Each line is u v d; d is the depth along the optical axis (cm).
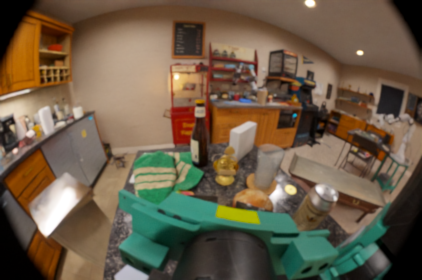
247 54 191.8
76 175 88.5
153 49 153.3
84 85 136.9
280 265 5.6
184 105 156.5
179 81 184.1
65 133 79.3
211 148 56.9
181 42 159.2
